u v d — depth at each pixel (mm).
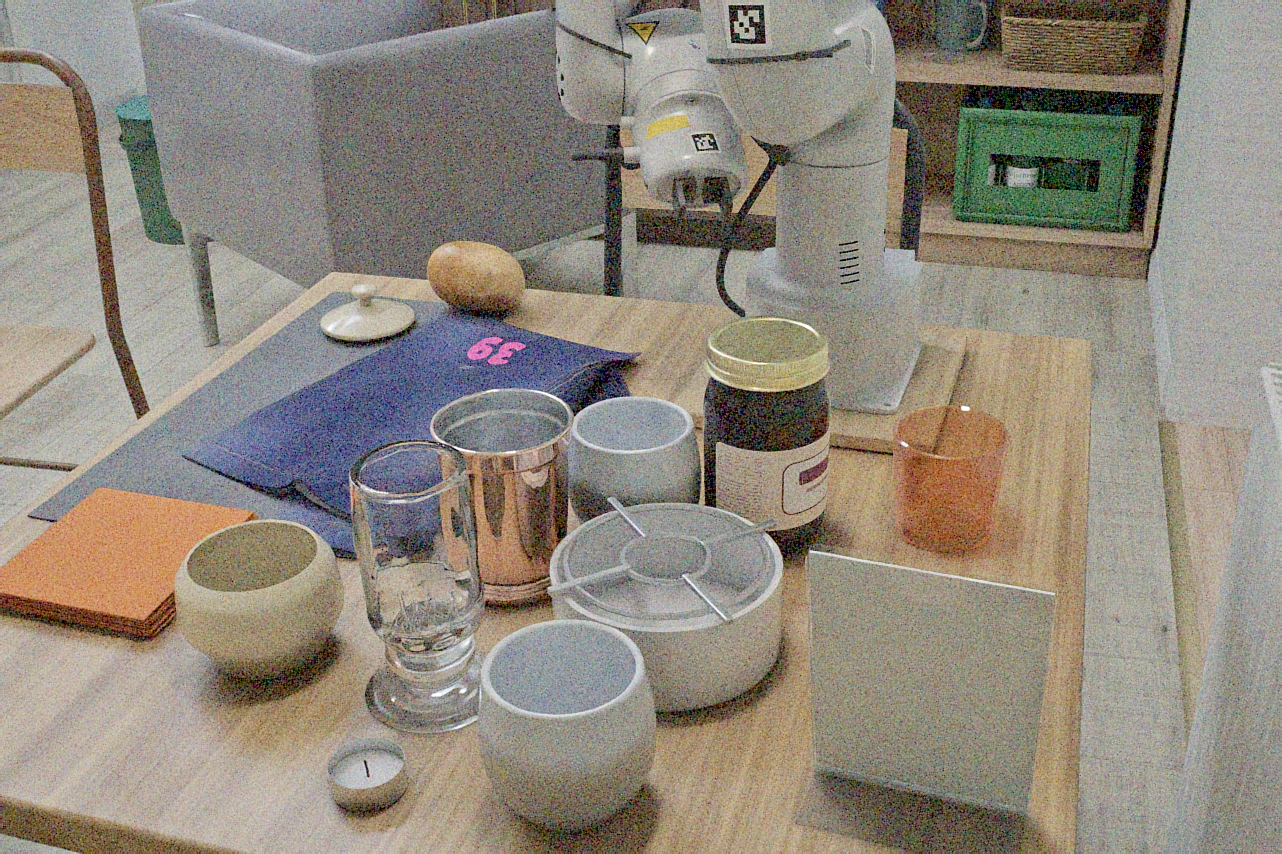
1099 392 2695
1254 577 1039
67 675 775
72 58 4335
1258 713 958
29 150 1884
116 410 2735
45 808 681
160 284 3333
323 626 758
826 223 973
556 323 1198
